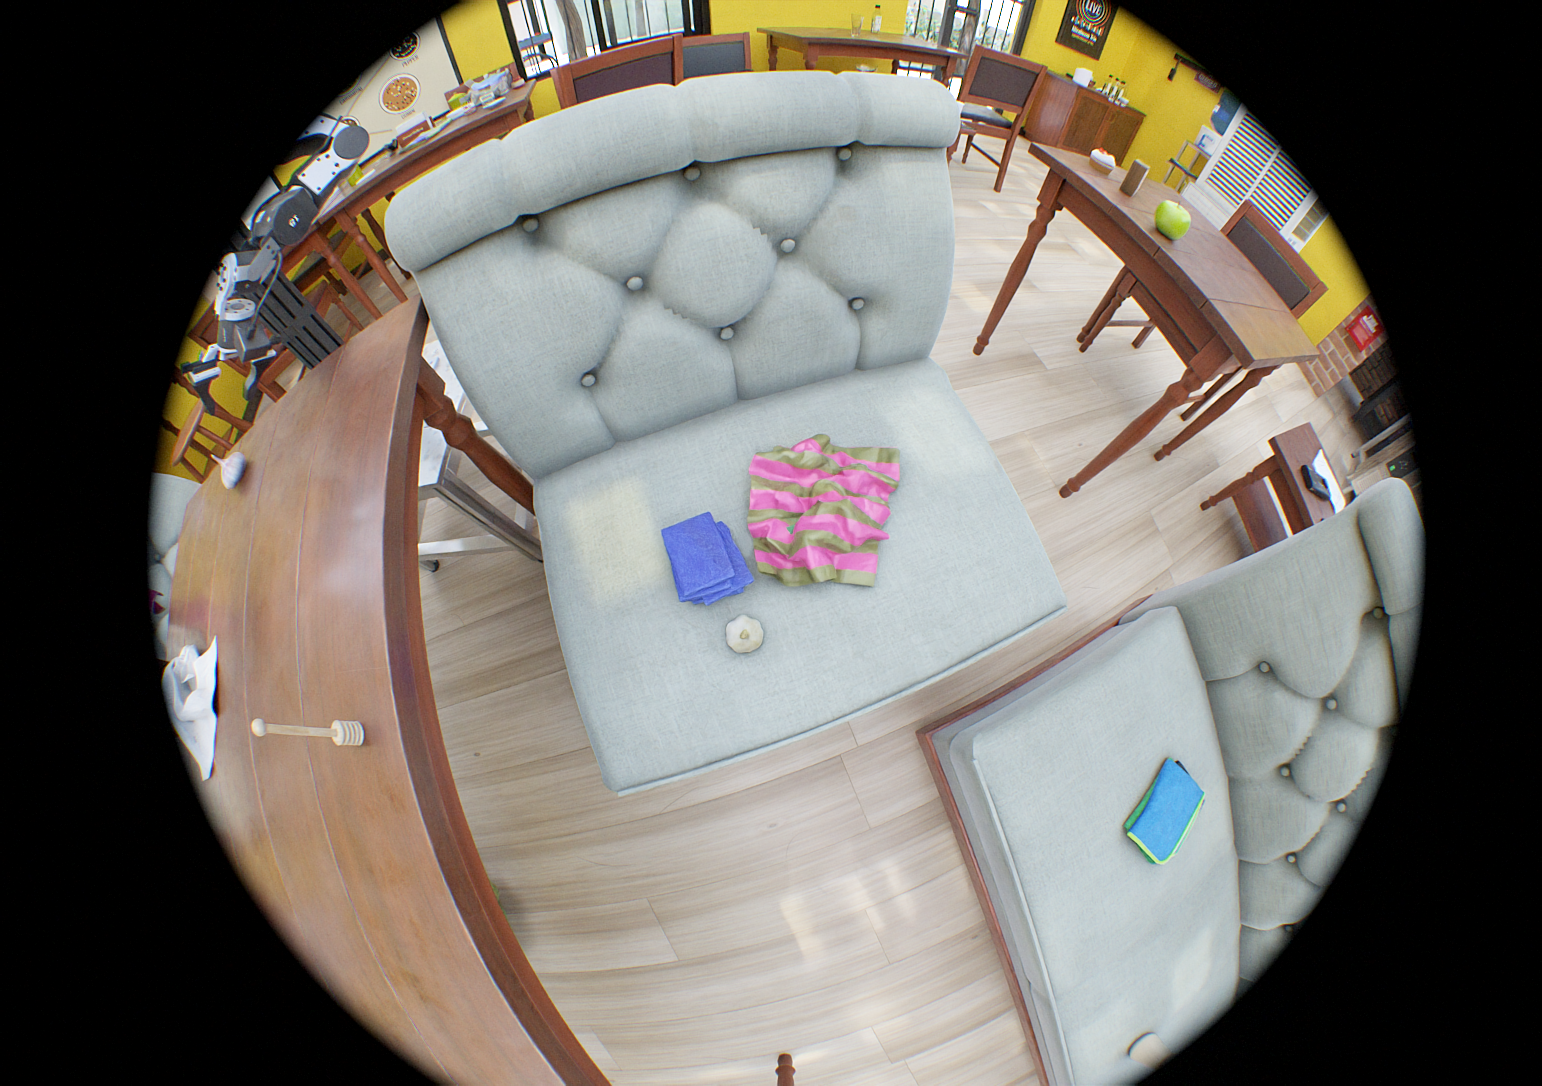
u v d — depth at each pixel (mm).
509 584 1034
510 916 738
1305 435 765
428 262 341
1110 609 1033
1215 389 1054
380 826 204
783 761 917
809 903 803
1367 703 235
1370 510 239
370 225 1136
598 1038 615
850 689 573
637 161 354
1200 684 566
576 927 749
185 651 195
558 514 657
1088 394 1280
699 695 571
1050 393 1268
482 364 468
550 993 660
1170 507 1146
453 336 425
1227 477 1206
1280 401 1434
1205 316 470
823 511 594
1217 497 1061
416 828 209
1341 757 261
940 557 632
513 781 870
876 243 532
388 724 234
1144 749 526
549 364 512
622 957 729
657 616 598
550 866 803
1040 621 613
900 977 722
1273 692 416
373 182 740
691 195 459
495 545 921
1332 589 315
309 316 369
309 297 943
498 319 439
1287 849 317
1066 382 1291
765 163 422
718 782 899
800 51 1233
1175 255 484
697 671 577
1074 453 1193
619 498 657
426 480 607
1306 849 278
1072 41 1303
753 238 490
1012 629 615
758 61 1567
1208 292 454
